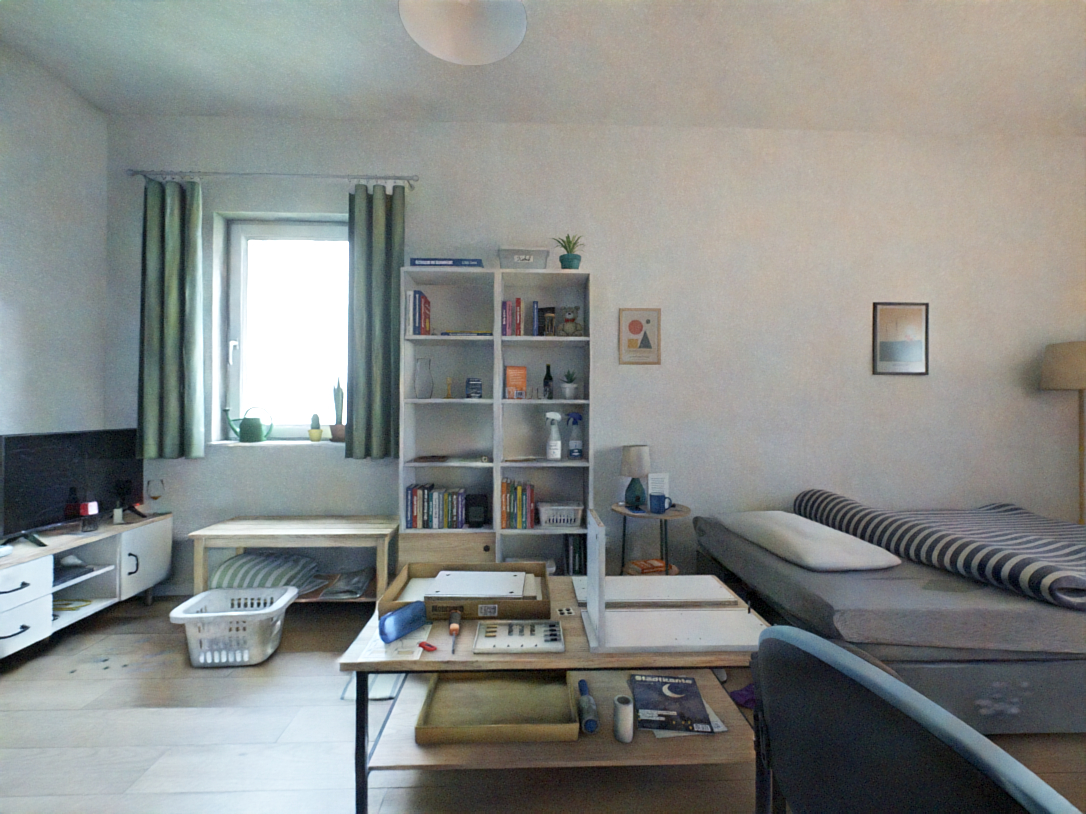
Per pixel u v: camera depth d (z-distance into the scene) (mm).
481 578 1624
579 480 2788
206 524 2755
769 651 619
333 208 2787
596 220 2838
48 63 2346
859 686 465
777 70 2376
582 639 1279
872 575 1805
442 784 1372
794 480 2871
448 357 2766
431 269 2484
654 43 2204
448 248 2808
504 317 2542
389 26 2111
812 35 2153
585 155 2838
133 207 2749
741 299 2865
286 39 2188
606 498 2833
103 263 2726
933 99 2594
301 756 1480
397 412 2642
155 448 2583
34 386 2347
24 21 2091
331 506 2779
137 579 2452
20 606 1885
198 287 2621
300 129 2783
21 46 2236
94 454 2361
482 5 1599
